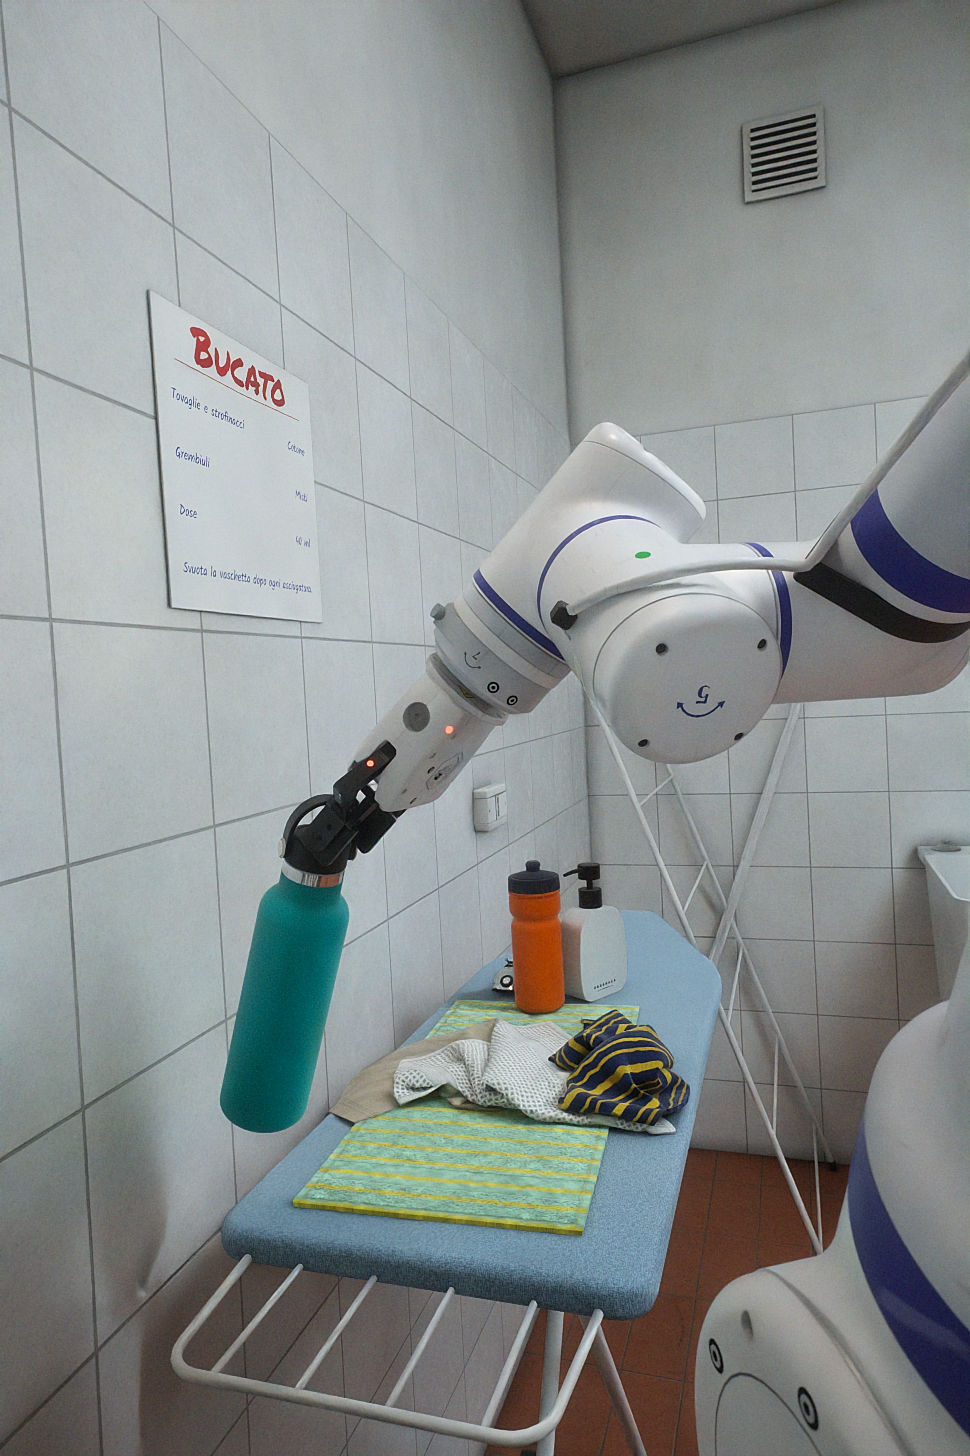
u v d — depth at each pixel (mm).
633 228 2553
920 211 2338
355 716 1262
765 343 2463
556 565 569
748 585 521
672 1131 913
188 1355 882
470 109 1879
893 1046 281
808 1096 2518
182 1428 871
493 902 1796
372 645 1322
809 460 2438
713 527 2520
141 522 861
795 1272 300
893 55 2341
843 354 2406
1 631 704
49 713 746
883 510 484
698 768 2563
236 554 999
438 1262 737
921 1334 230
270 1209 820
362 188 1370
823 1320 272
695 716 494
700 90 2483
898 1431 239
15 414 726
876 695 579
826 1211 2289
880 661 542
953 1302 219
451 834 1593
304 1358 1077
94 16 835
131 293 862
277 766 1067
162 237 910
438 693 648
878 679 558
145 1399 825
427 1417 603
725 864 2554
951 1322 220
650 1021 1214
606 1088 971
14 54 745
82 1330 757
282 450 1100
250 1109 749
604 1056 979
